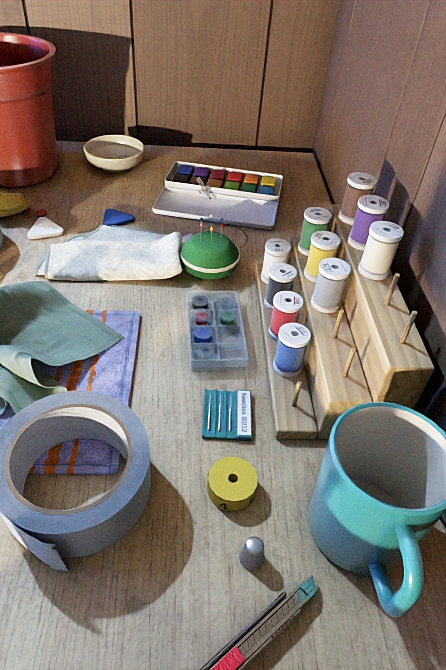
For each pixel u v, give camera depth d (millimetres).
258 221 680
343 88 707
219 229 663
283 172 795
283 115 840
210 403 450
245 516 378
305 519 380
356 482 398
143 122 842
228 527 371
